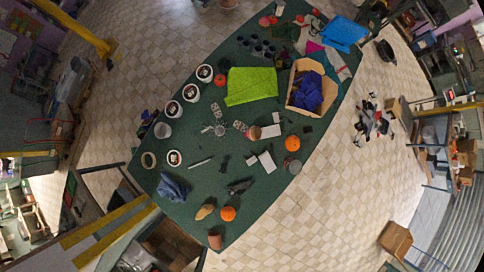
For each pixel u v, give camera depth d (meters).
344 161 1.474
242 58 0.718
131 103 1.536
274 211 1.465
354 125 1.484
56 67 1.628
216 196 0.693
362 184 1.454
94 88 1.562
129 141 1.517
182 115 0.710
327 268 1.402
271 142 0.700
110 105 1.542
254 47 0.684
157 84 1.539
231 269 1.434
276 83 0.708
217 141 0.703
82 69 1.264
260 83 0.707
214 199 0.692
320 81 0.626
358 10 1.569
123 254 0.678
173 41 1.561
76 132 1.540
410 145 1.350
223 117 0.707
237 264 1.438
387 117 1.088
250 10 1.567
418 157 1.436
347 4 1.574
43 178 1.522
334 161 1.476
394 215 1.405
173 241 1.151
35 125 1.082
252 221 0.685
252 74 0.712
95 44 1.274
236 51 0.721
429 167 1.165
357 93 1.505
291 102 0.683
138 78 1.548
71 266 0.161
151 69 1.549
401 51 1.529
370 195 1.442
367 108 1.495
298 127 0.701
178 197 0.636
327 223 1.443
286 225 1.455
